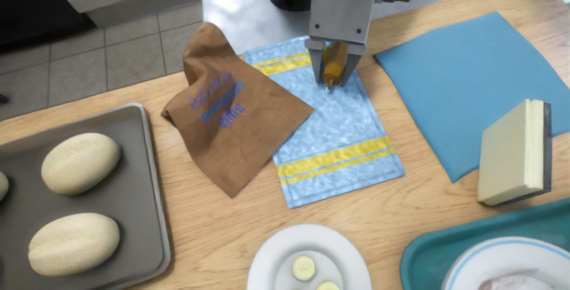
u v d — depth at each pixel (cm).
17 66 153.5
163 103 47.6
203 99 39.9
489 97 44.2
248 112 44.5
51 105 142.6
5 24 137.7
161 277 37.5
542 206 35.8
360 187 39.9
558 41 47.4
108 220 38.4
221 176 41.5
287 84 47.0
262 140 42.7
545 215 36.5
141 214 40.6
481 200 37.4
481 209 38.2
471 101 44.1
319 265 36.4
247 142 43.2
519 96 43.9
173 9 162.2
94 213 38.4
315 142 42.8
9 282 38.3
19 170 44.4
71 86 146.2
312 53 42.4
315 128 43.7
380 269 36.2
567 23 48.7
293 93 46.2
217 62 46.8
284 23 66.4
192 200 41.1
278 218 39.4
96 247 35.8
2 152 44.9
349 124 43.6
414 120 43.4
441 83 45.6
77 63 151.7
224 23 67.5
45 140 45.6
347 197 39.9
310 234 36.7
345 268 35.2
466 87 45.1
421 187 39.8
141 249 38.8
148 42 154.1
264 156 42.1
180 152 44.1
